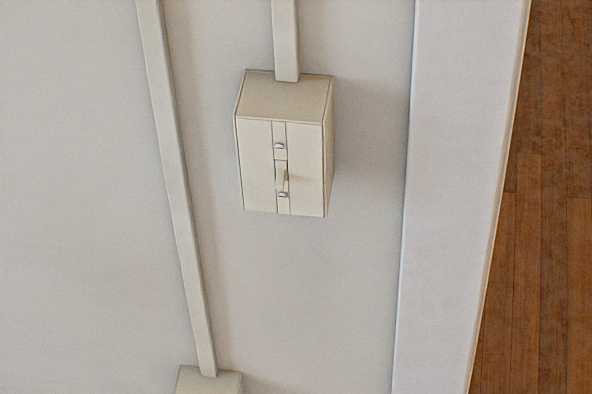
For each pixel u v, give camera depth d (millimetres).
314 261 1130
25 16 930
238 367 1304
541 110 2673
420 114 930
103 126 1021
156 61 932
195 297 1184
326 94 920
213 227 1111
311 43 911
